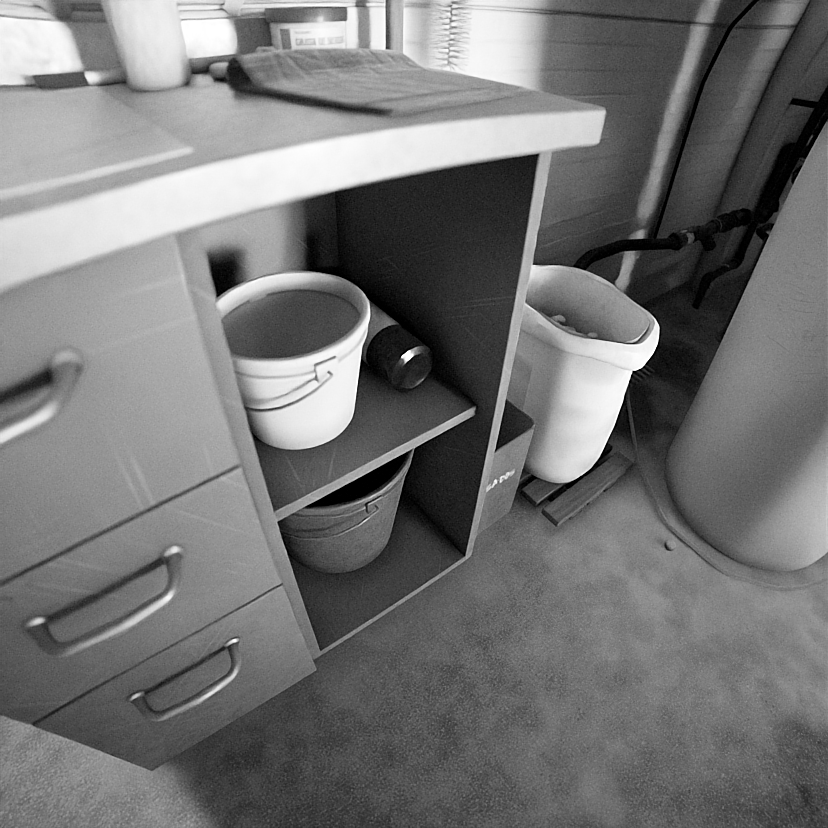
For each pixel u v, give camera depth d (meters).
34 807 0.673
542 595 0.984
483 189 0.500
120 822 0.664
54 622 0.363
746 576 1.008
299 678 0.742
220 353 0.350
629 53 0.941
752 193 1.616
